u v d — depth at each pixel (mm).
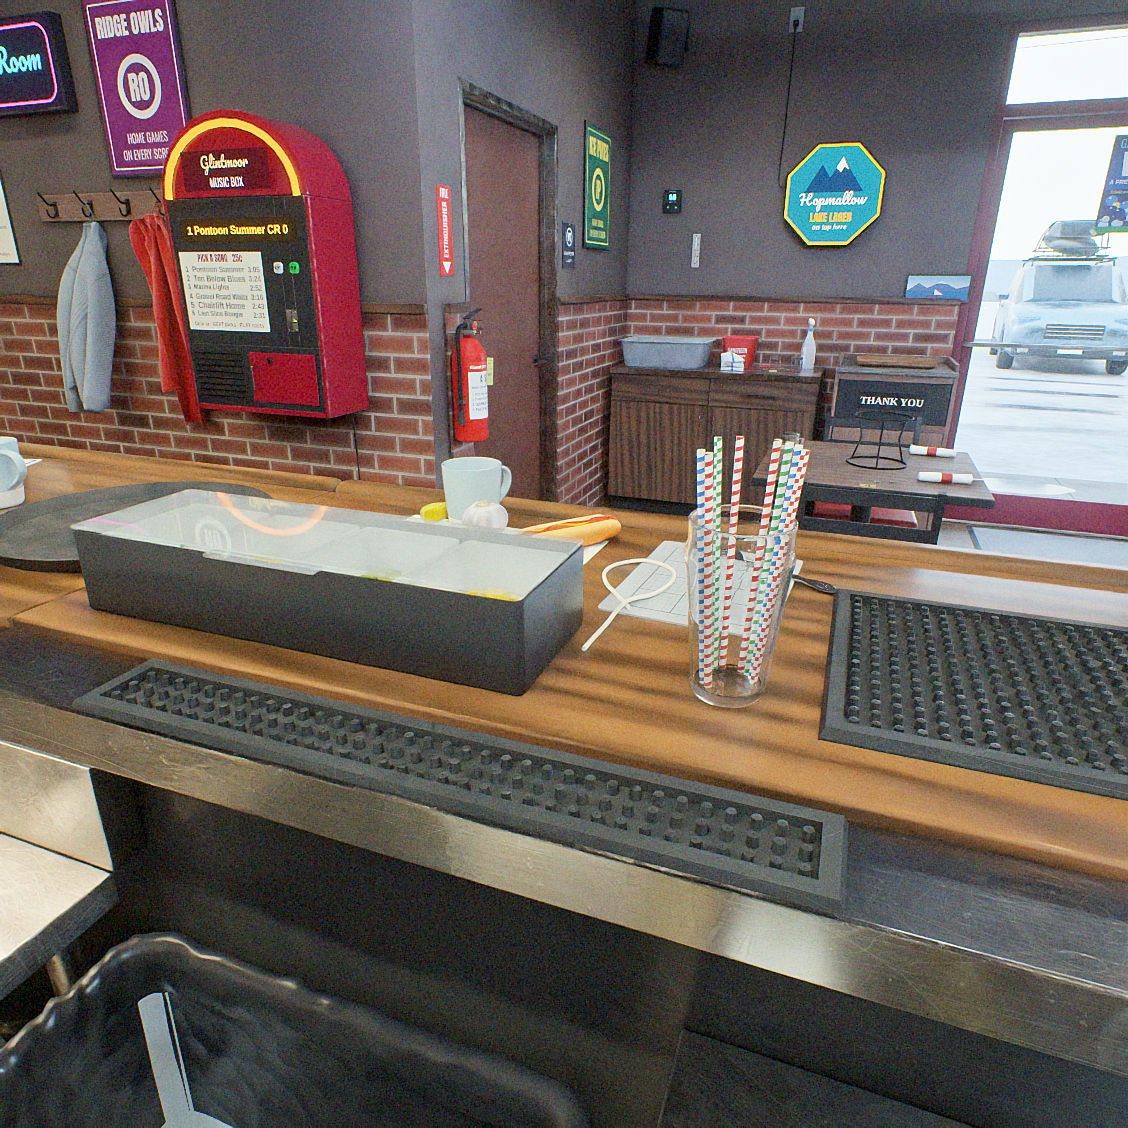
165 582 728
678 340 4792
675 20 4090
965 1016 400
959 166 4077
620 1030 675
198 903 847
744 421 4391
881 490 2504
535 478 4083
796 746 561
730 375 4320
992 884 450
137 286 3144
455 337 2778
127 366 3287
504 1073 632
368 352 2842
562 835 479
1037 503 4515
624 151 4516
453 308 2833
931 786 518
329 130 2627
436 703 614
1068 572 883
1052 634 726
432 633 632
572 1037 700
